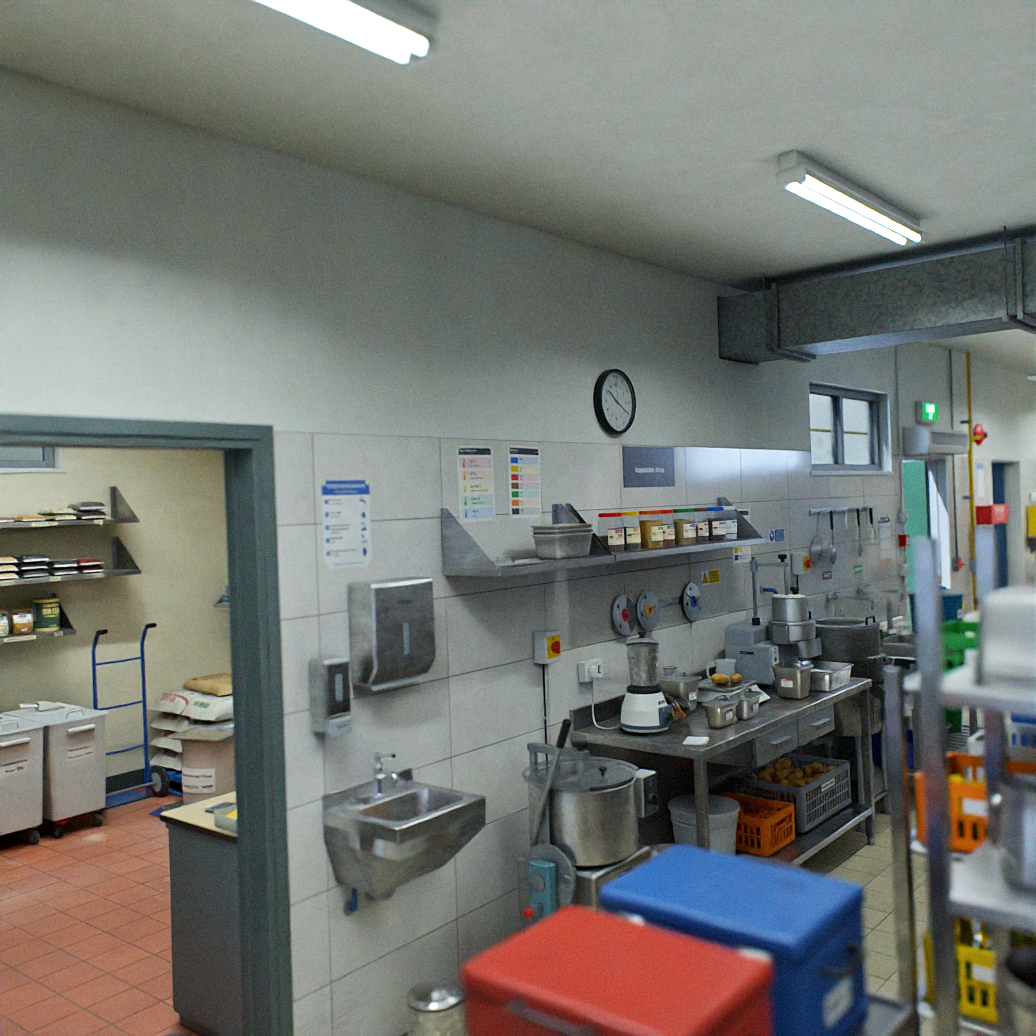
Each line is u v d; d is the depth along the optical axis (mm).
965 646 2513
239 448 3115
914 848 2519
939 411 8304
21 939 4520
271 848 3140
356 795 3394
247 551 3154
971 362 9016
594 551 4181
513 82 2767
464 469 3865
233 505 3175
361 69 2654
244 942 3214
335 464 3377
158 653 7070
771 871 2067
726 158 3455
